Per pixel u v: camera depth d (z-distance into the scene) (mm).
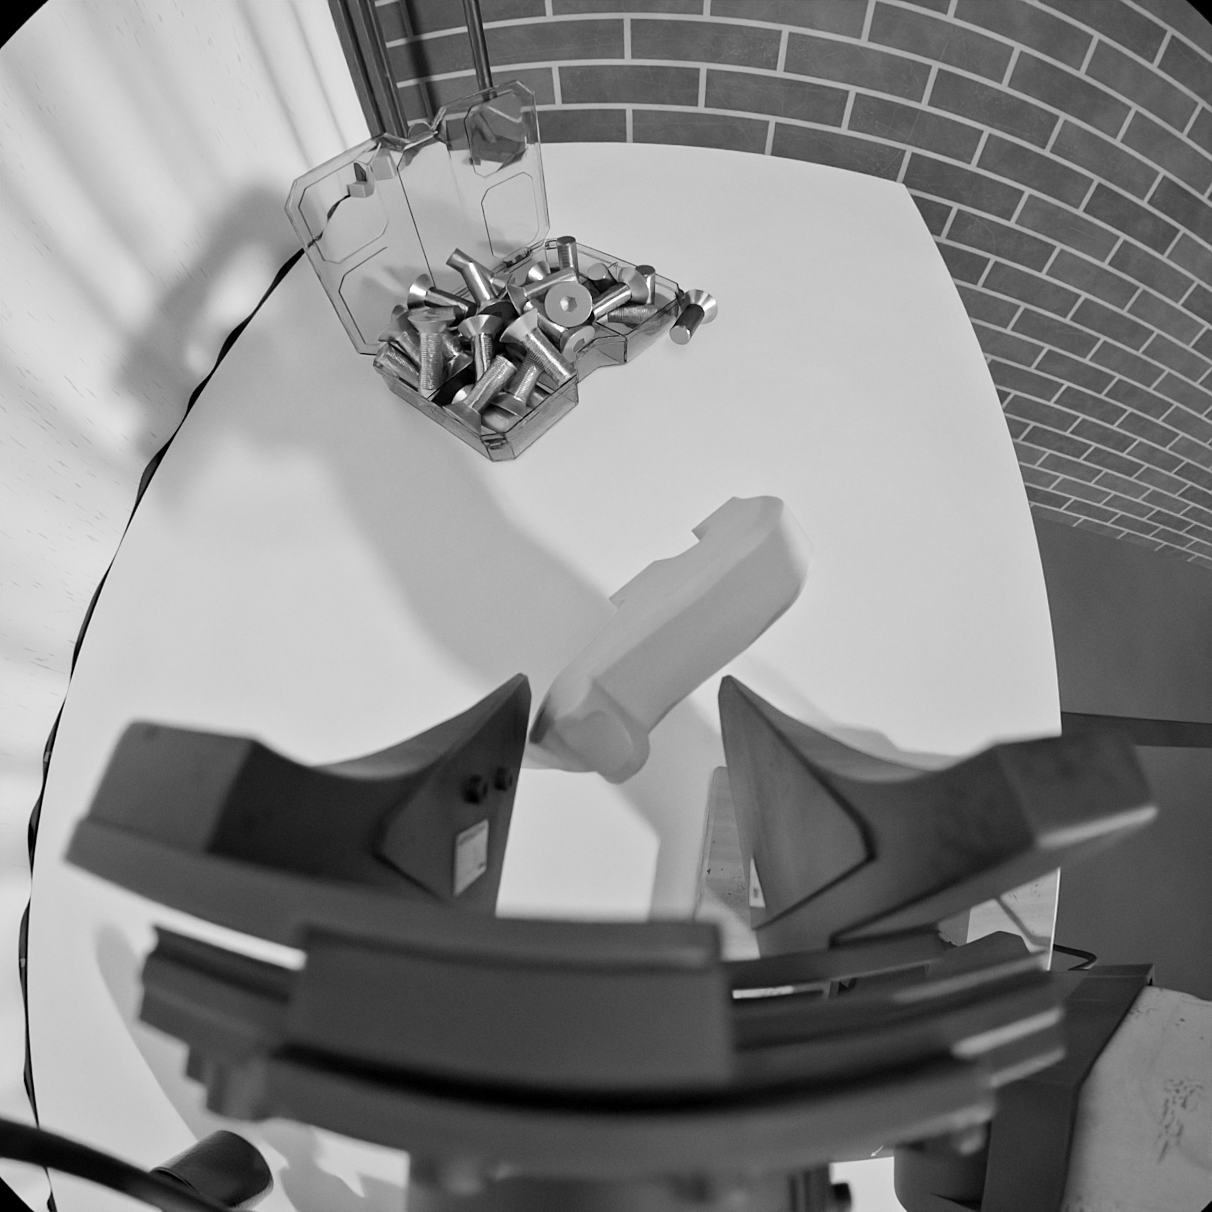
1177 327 535
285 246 448
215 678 282
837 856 68
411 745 90
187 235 311
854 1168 169
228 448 353
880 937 69
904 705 265
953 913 61
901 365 358
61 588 277
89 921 218
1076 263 540
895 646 277
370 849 59
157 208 268
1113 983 84
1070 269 555
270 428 357
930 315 384
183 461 353
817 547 301
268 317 418
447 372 324
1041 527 1162
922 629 280
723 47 420
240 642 291
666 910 233
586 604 292
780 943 93
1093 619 1061
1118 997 76
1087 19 206
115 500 318
